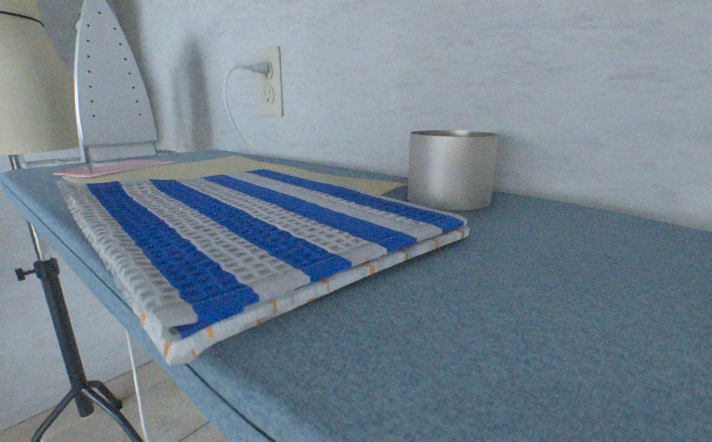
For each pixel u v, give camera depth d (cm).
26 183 41.9
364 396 11.3
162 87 93.5
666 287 18.0
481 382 11.9
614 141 34.0
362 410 10.8
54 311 87.2
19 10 66.1
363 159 54.6
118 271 16.5
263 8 61.6
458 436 9.9
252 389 11.7
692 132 30.3
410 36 45.2
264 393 11.5
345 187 32.5
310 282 16.2
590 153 35.5
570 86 35.3
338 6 51.3
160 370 131.3
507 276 19.2
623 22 31.6
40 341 103.5
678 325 14.9
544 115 37.4
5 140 65.1
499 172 41.7
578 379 12.0
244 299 14.2
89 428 112.2
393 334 14.4
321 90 57.0
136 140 63.7
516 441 9.8
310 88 58.5
